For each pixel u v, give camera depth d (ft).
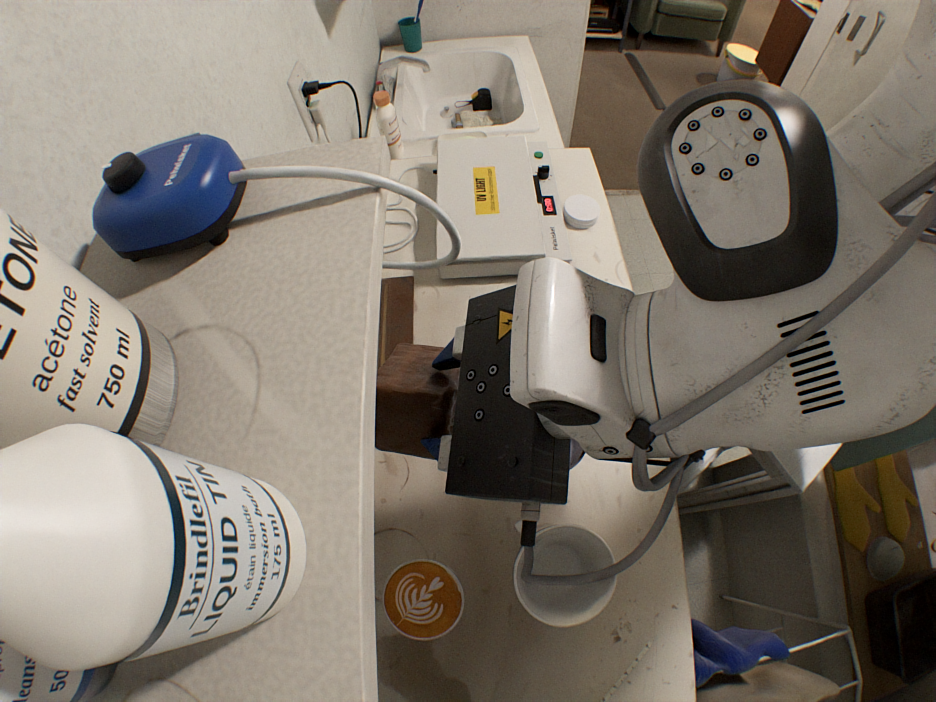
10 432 0.301
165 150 0.588
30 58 0.476
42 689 0.262
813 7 3.665
